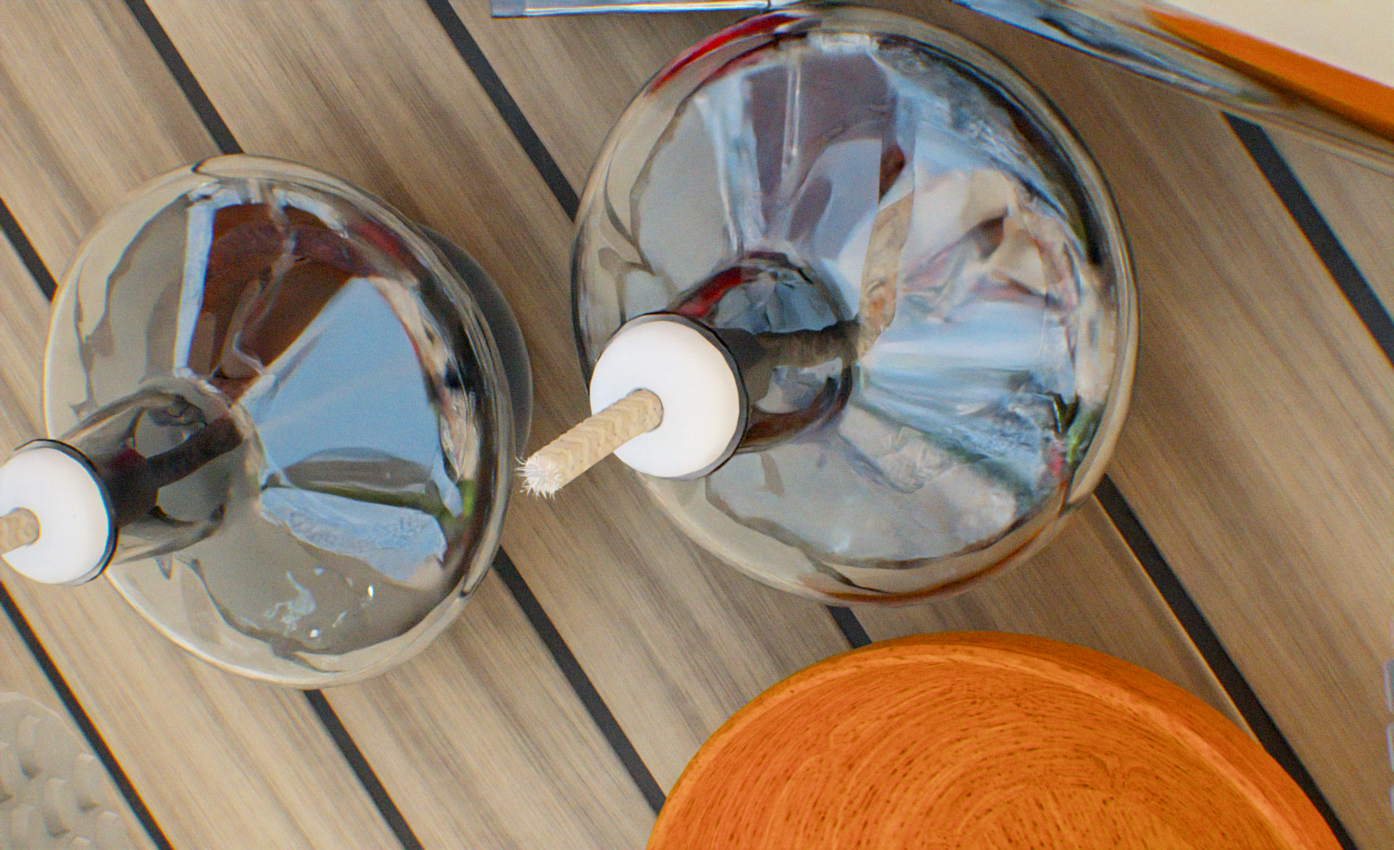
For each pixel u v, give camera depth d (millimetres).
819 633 494
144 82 531
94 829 156
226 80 522
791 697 438
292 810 557
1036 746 467
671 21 478
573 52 488
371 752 545
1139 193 449
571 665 520
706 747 446
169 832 573
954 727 467
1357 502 445
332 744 549
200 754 564
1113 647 470
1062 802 472
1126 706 411
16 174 550
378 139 510
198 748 564
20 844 145
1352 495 445
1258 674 460
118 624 565
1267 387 447
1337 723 456
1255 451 451
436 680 534
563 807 528
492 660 527
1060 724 460
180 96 528
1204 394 452
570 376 504
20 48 542
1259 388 448
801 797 472
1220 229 444
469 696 531
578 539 512
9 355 561
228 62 521
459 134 503
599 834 526
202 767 564
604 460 506
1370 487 444
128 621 564
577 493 510
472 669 530
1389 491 443
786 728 456
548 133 494
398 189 511
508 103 498
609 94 487
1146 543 464
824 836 478
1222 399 451
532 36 491
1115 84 446
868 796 476
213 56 522
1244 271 444
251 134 523
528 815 532
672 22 478
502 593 522
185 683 561
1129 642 468
